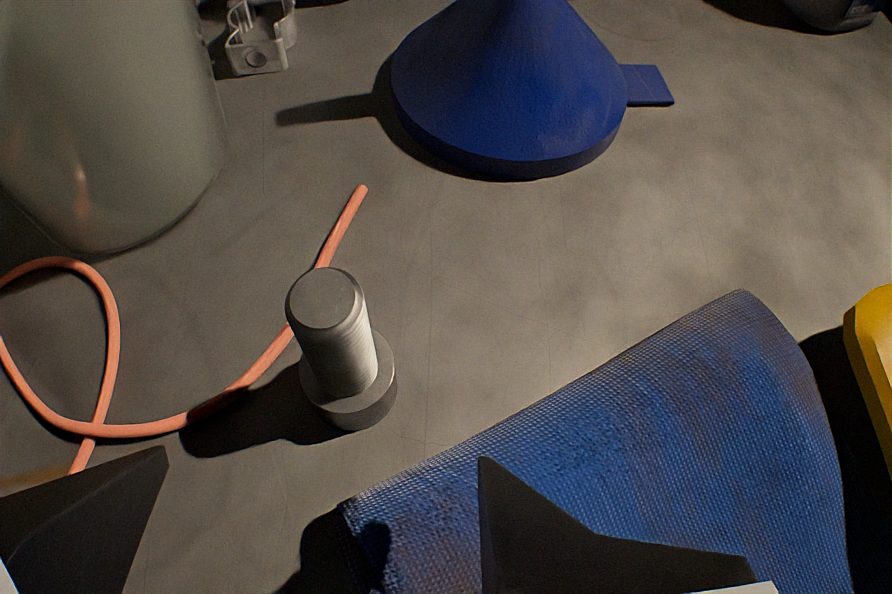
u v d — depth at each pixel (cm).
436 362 20.3
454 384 19.9
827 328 21.0
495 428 18.1
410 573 15.1
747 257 22.4
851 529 16.7
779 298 21.6
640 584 7.1
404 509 15.7
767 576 16.3
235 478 18.3
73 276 21.7
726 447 17.5
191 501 17.9
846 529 16.6
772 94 27.2
